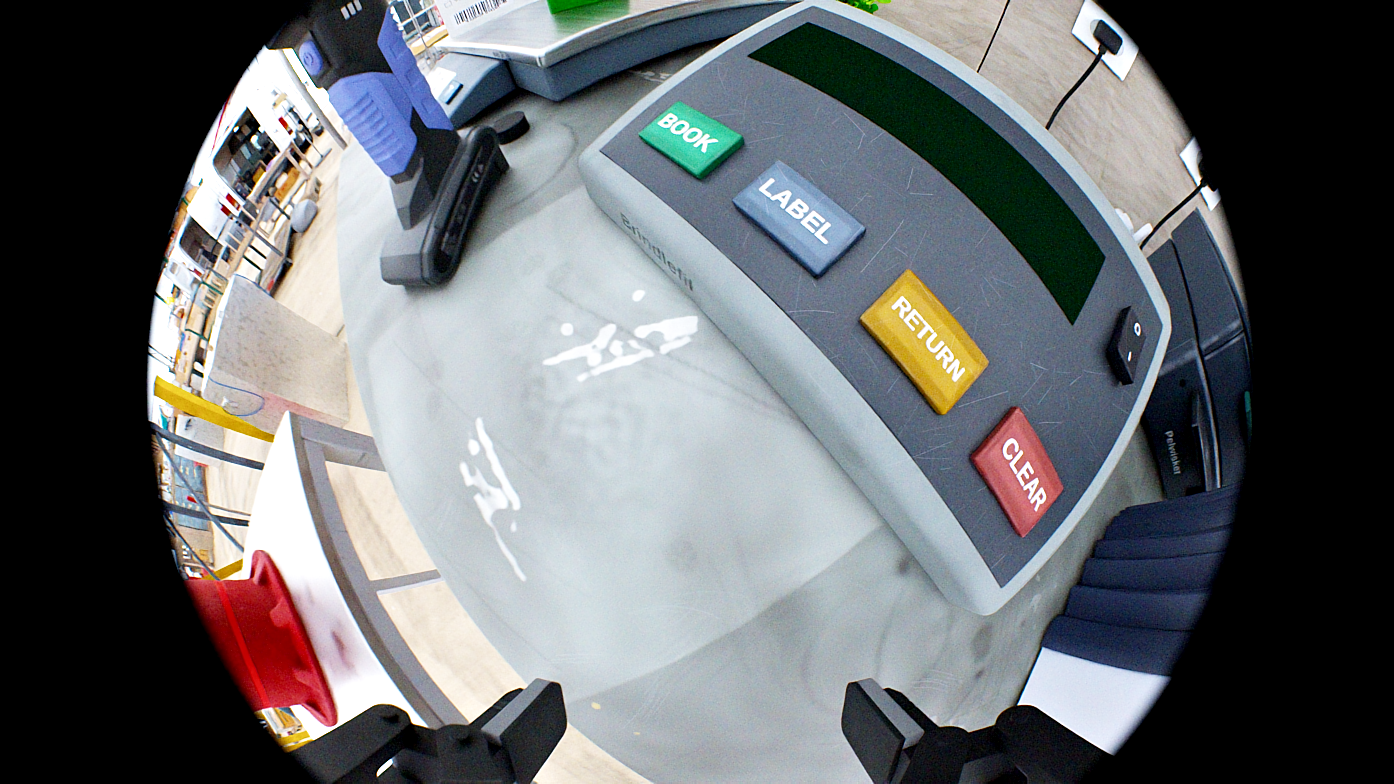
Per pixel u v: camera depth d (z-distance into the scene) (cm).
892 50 8.7
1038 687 6.8
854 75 9.2
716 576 11.2
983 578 7.8
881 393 9.2
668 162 11.3
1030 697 6.9
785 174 9.7
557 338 13.7
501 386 13.2
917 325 8.5
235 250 77.7
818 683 9.8
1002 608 9.9
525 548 11.5
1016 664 8.7
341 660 10.5
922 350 8.5
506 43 13.7
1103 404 6.4
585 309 14.0
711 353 13.3
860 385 9.3
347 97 5.0
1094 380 6.6
